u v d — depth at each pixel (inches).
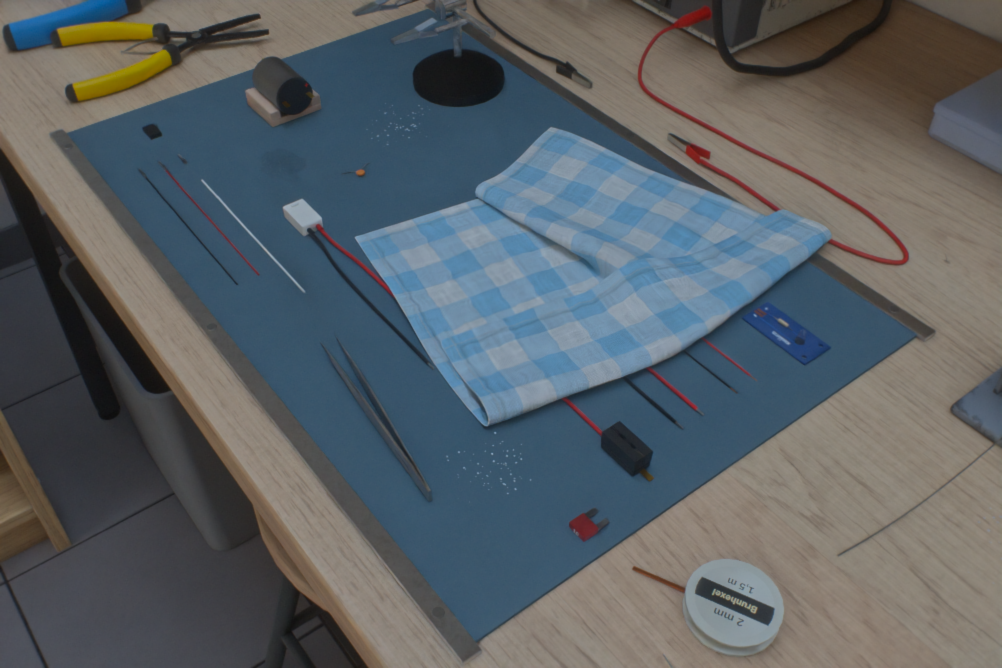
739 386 20.61
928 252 23.82
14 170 46.12
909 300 22.61
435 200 25.07
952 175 26.04
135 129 27.30
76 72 29.59
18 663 47.61
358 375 20.53
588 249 22.74
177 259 23.42
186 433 44.33
